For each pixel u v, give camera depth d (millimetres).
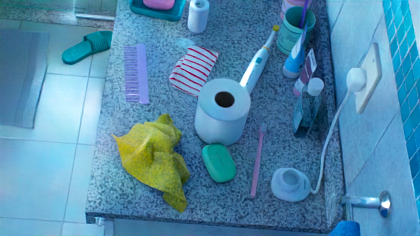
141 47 1457
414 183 903
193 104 1389
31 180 2167
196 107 1385
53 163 2213
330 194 1255
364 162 1133
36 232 2065
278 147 1351
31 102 2331
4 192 2131
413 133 924
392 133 1008
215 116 1258
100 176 1265
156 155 1270
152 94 1392
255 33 1526
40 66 2427
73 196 2152
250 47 1499
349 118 1246
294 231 1266
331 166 1265
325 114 1347
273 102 1416
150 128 1306
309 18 1469
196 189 1273
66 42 2520
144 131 1315
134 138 1317
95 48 2483
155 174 1259
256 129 1370
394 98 1011
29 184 2158
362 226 1114
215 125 1272
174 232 1311
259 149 1334
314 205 1282
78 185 2176
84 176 2198
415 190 898
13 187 2145
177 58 1456
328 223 1251
